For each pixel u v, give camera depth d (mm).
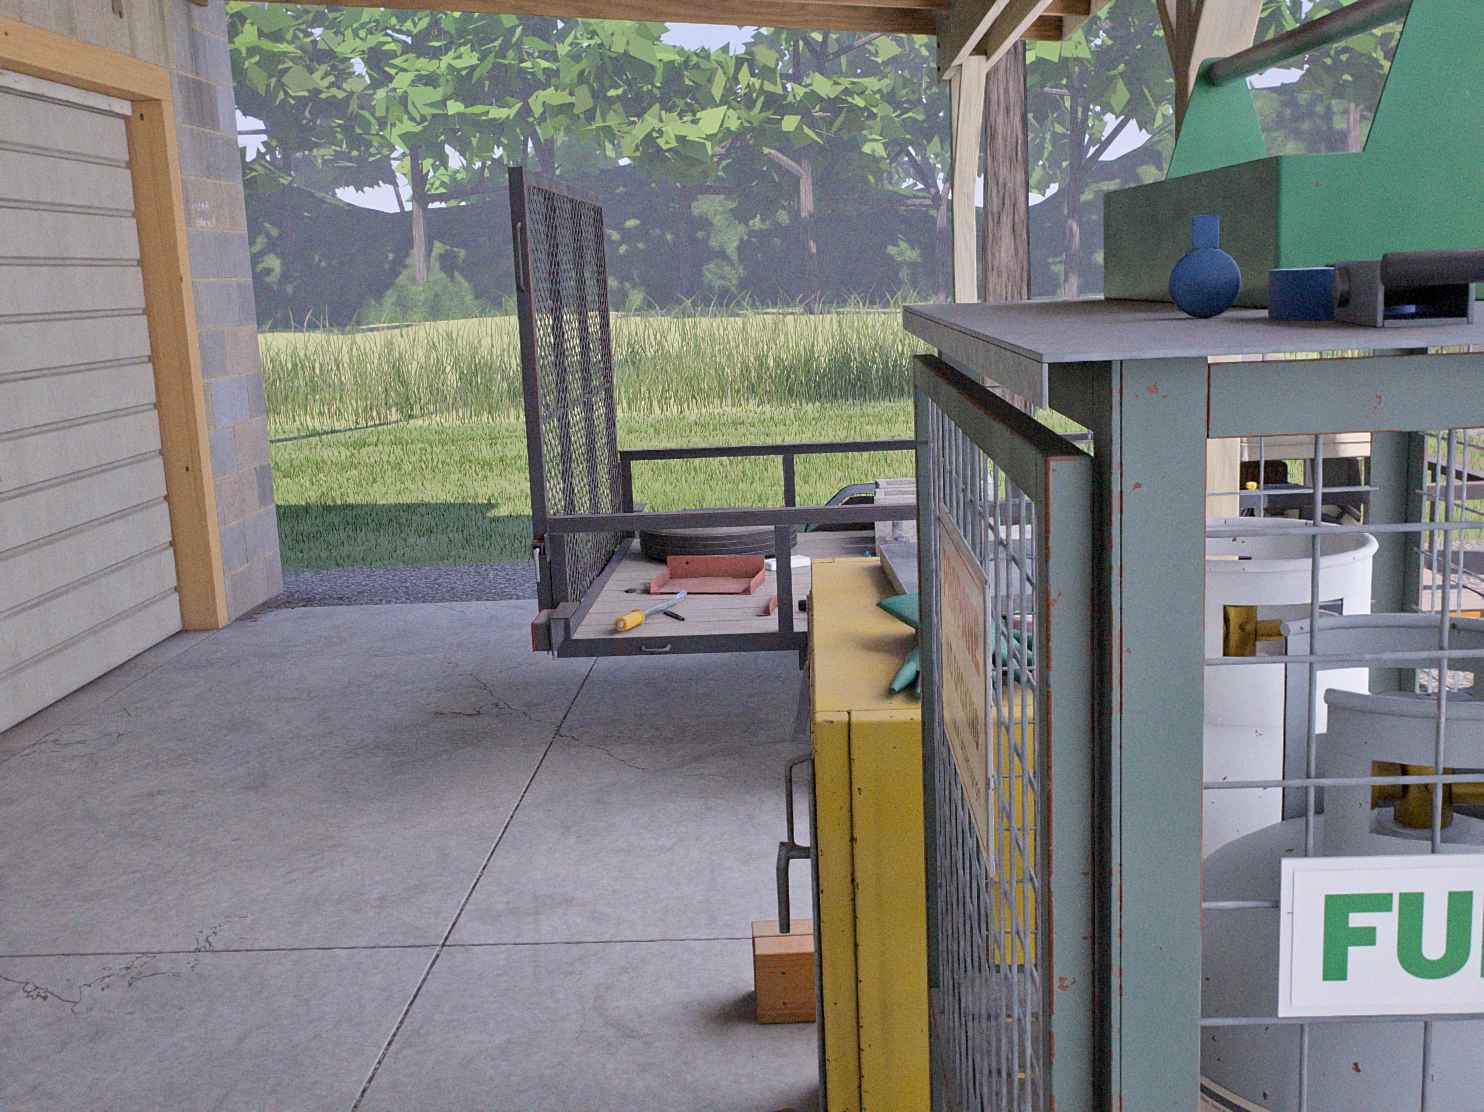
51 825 3968
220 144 6424
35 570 5063
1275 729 1118
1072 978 656
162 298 5994
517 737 4559
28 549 5043
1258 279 932
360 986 2971
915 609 1806
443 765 4323
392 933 3209
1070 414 692
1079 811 642
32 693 5016
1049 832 645
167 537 6106
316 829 3852
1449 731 742
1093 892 649
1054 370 732
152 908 3397
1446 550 611
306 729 4741
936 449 1263
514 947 3115
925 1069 1599
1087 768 638
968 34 4989
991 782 889
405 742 4559
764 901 3289
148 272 5978
